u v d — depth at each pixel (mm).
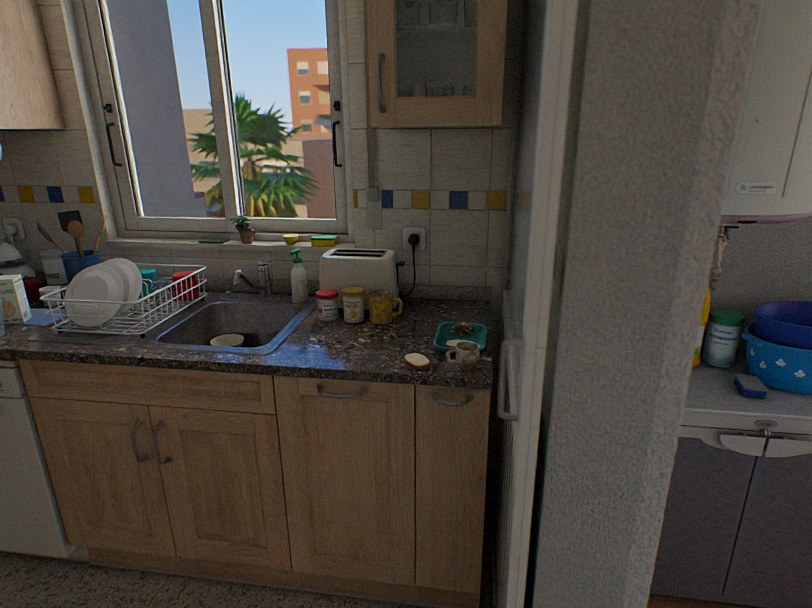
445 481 1459
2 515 1755
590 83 762
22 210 2055
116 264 1708
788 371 1532
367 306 1736
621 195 806
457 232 1819
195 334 1763
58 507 1733
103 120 1942
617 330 876
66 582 1811
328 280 1732
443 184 1772
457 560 1544
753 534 1578
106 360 1454
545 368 1040
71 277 1905
